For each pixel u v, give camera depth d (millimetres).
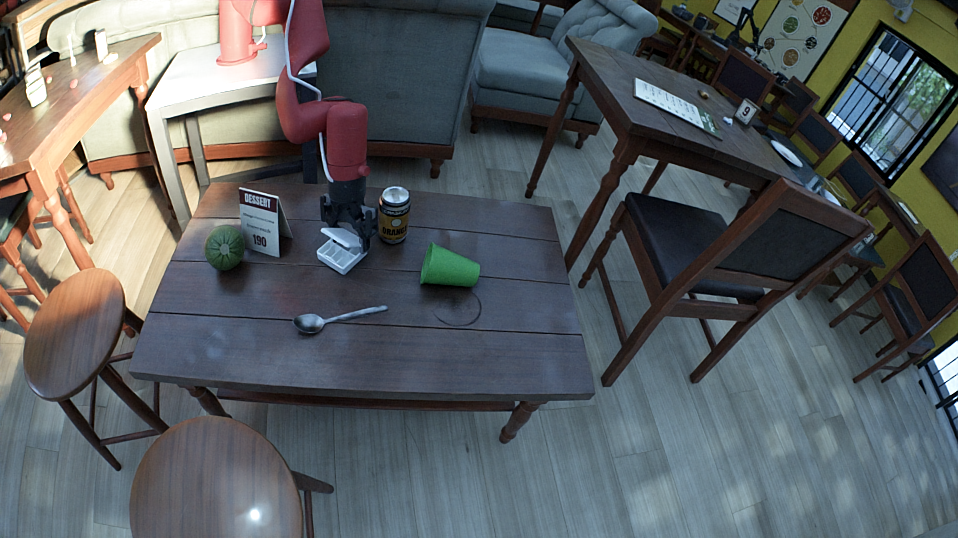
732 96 2420
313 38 534
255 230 682
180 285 606
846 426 1682
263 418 936
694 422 1398
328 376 636
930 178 2119
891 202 1964
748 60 2170
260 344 618
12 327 590
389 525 912
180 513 407
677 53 3363
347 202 683
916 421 1991
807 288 2070
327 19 962
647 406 1374
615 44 1674
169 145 683
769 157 1157
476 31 1160
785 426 1537
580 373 807
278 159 1485
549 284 916
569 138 2286
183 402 853
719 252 866
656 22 1582
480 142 1974
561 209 1841
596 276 1657
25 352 350
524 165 1963
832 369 1896
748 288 1167
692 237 1214
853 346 2127
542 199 1841
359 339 694
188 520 408
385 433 1046
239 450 502
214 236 599
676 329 1636
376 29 1054
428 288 806
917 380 2302
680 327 1651
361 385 649
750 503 1270
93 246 922
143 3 550
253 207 648
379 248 822
